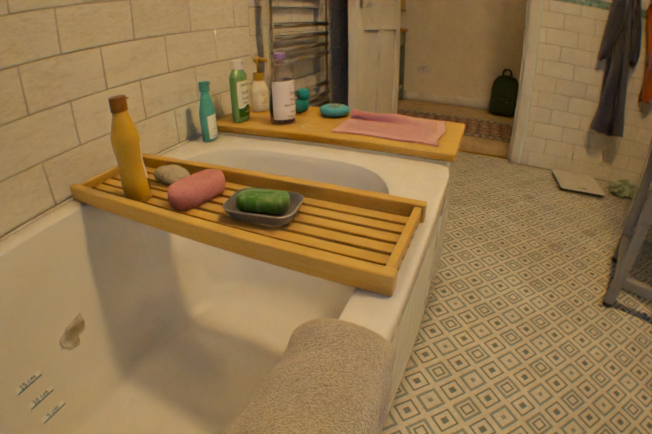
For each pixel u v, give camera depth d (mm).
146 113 860
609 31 1558
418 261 506
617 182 1857
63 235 637
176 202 605
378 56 1917
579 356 907
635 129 1806
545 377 864
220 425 672
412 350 1006
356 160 840
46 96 599
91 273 703
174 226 560
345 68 1989
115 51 726
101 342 727
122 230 771
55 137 641
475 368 927
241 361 830
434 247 908
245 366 817
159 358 824
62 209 657
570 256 1354
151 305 861
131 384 746
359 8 1520
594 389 795
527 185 1973
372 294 445
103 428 631
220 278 1021
